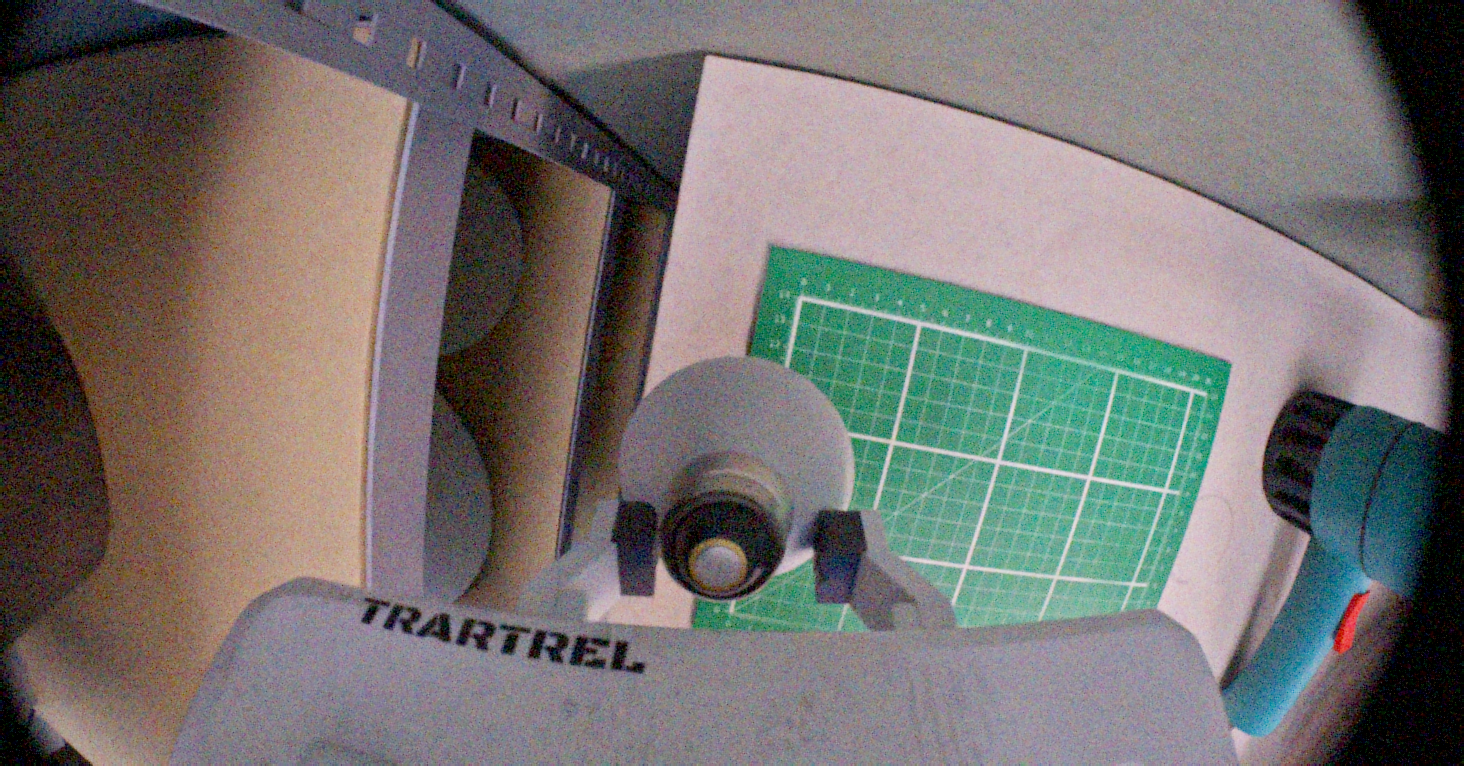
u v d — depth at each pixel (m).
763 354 0.282
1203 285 0.262
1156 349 0.266
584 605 0.134
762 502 0.138
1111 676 0.102
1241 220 0.254
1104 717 0.095
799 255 0.275
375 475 0.262
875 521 0.159
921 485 0.284
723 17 0.225
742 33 0.240
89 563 0.262
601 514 0.161
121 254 0.253
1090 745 0.090
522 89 0.330
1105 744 0.089
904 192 0.270
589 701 0.105
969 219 0.269
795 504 0.156
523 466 0.672
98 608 0.294
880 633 0.119
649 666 0.112
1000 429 0.278
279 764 0.083
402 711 0.099
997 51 0.191
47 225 0.257
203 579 0.275
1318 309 0.254
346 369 0.249
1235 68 0.127
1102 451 0.275
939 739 0.096
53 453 0.229
